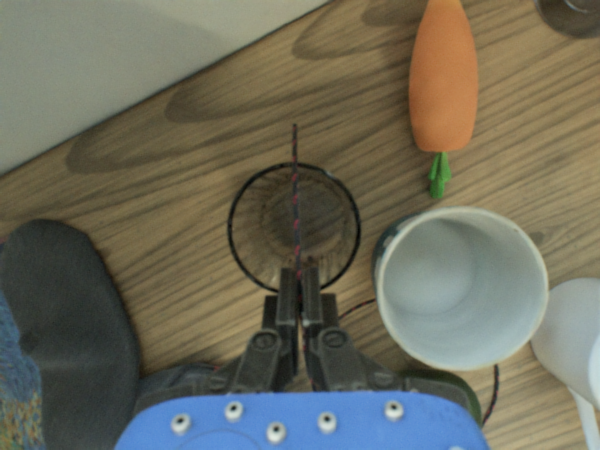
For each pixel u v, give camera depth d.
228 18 0.250
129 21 0.209
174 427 0.105
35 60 0.204
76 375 0.301
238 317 0.303
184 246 0.302
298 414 0.109
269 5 0.258
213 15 0.239
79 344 0.293
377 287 0.196
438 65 0.243
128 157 0.301
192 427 0.107
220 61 0.294
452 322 0.244
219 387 0.132
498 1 0.277
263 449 0.099
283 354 0.147
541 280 0.191
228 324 0.304
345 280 0.296
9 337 0.314
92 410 0.285
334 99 0.288
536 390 0.292
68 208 0.306
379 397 0.114
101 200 0.304
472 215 0.200
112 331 0.301
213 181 0.298
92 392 0.293
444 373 0.262
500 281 0.227
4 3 0.162
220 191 0.298
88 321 0.299
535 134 0.281
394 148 0.288
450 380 0.254
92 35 0.206
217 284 0.302
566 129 0.279
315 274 0.177
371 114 0.287
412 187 0.289
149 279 0.306
